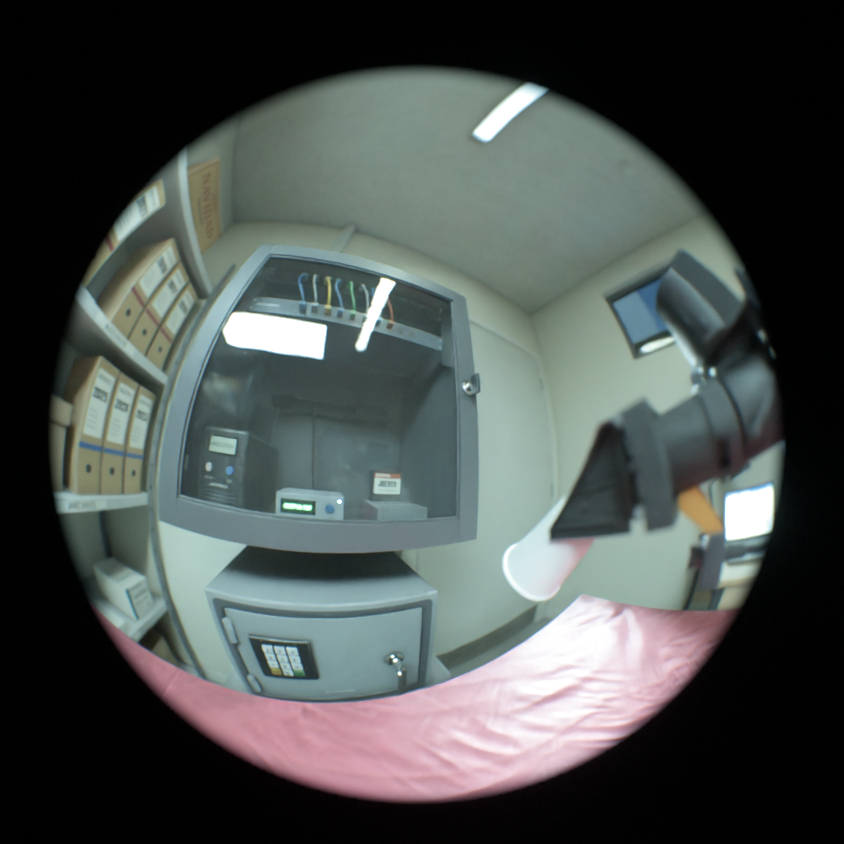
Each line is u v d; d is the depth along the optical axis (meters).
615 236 0.493
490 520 0.896
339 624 0.229
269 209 0.536
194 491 0.226
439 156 0.380
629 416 0.073
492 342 1.162
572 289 1.114
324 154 0.292
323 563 0.386
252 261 0.241
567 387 1.245
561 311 1.250
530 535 0.167
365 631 0.242
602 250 0.660
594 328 0.999
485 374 1.062
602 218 0.428
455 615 0.721
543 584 0.133
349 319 0.390
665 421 0.062
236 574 0.223
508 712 0.057
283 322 0.354
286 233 0.679
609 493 0.094
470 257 1.088
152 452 0.296
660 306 0.055
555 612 0.913
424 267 1.061
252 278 0.245
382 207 0.725
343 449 0.660
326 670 0.184
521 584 0.147
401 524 0.296
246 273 0.236
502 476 0.978
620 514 0.082
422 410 0.621
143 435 0.261
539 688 0.077
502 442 1.019
